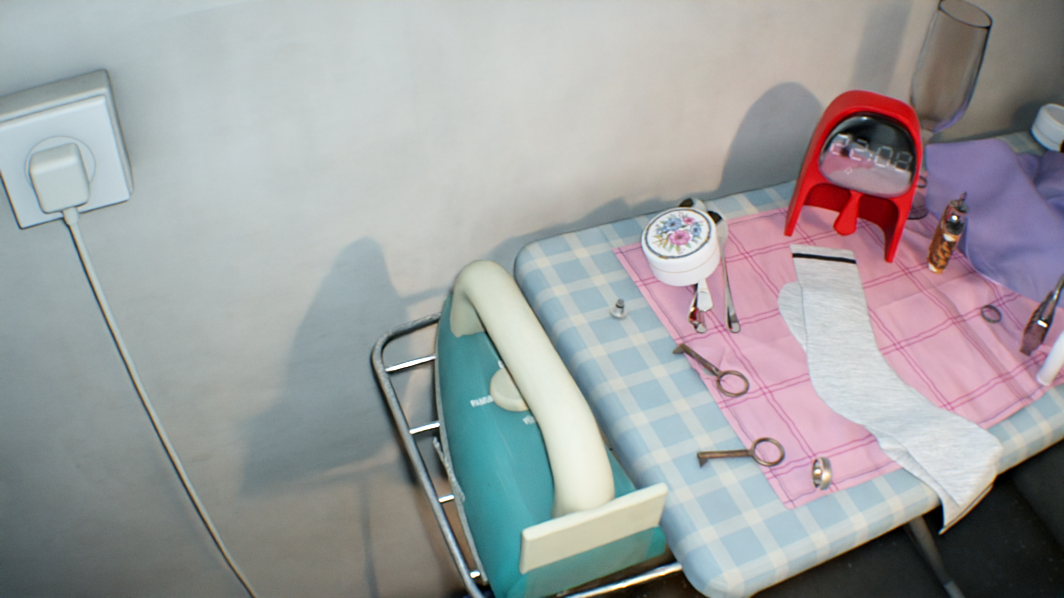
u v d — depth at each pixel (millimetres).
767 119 851
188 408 816
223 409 835
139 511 887
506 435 589
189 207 671
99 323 708
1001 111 995
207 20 575
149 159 628
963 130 989
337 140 686
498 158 760
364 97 669
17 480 787
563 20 689
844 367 700
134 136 610
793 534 599
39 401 735
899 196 738
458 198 773
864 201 824
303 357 830
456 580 1241
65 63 549
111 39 553
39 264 645
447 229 793
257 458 902
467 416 615
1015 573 1531
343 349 843
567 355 717
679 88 782
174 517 916
